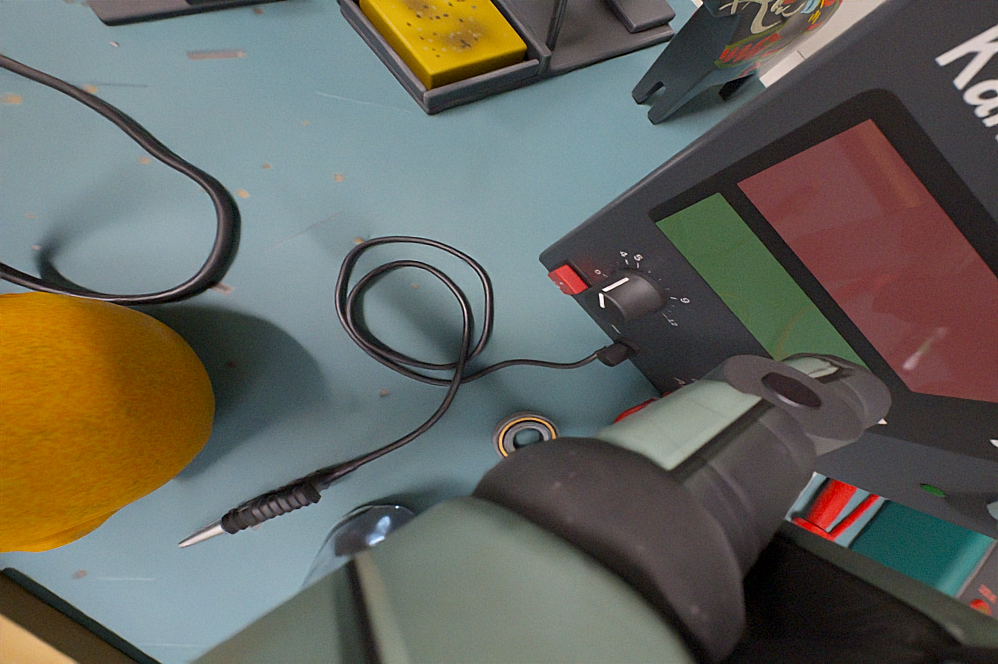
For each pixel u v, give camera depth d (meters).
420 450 0.152
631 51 0.201
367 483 0.146
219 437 0.137
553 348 0.171
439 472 0.153
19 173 0.132
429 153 0.168
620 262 0.112
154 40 0.147
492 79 0.164
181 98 0.147
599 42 0.189
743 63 0.159
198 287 0.137
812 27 0.155
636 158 0.193
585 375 0.173
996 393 0.056
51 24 0.140
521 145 0.179
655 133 0.198
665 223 0.084
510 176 0.176
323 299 0.150
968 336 0.053
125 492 0.091
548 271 0.163
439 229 0.165
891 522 0.193
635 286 0.106
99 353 0.089
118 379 0.089
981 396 0.058
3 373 0.077
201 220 0.144
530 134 0.181
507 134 0.178
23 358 0.080
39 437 0.077
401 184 0.163
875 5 0.195
